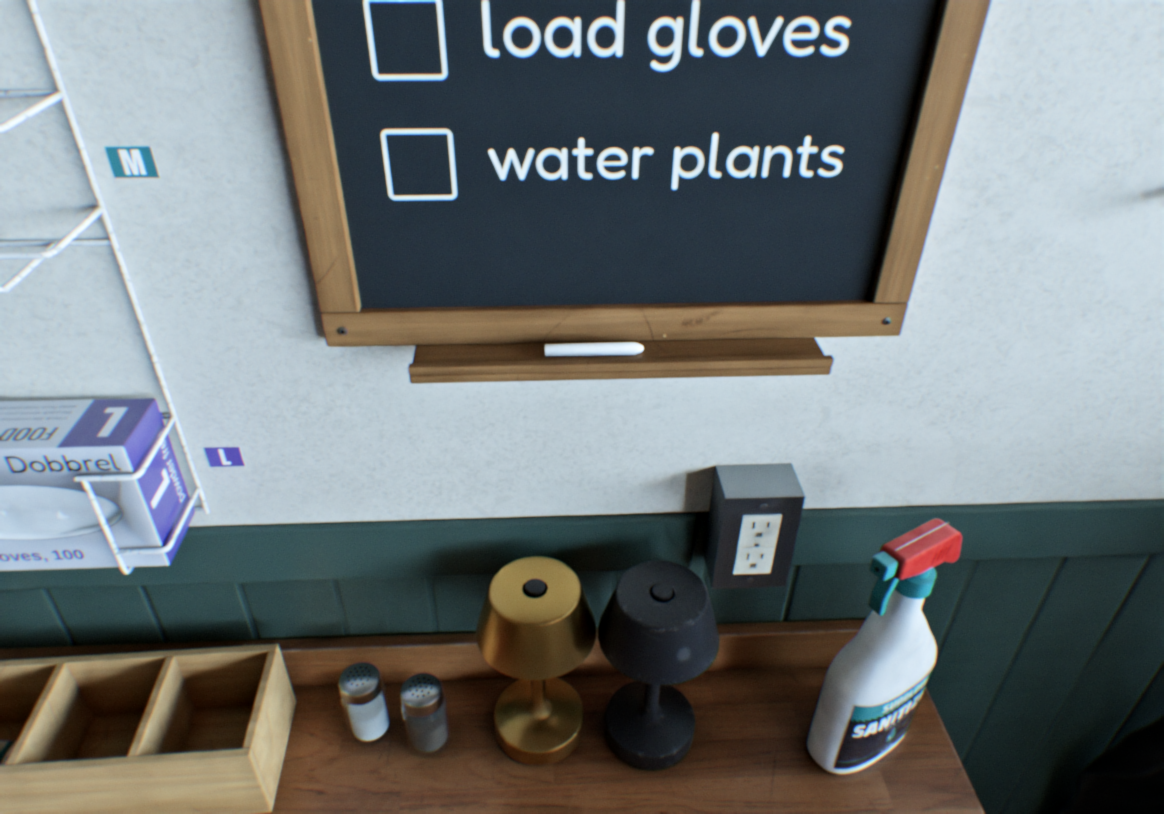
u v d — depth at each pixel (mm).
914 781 791
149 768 707
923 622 718
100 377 661
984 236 627
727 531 732
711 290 630
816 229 605
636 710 819
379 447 716
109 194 575
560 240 600
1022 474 772
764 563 757
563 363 606
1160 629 917
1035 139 584
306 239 583
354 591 819
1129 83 565
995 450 753
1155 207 620
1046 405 725
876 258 621
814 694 870
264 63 530
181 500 706
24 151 555
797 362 613
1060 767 1077
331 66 524
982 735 1024
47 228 587
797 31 525
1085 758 1067
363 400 687
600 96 542
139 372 660
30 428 628
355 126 546
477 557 787
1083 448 757
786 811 766
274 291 625
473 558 787
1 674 786
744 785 787
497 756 810
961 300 659
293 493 742
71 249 597
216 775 721
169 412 684
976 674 949
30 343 640
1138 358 700
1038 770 1078
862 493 776
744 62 534
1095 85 564
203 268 611
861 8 519
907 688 743
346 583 812
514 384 685
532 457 731
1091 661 947
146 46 521
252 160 566
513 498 758
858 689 725
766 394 703
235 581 790
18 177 565
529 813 763
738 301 637
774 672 892
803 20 521
